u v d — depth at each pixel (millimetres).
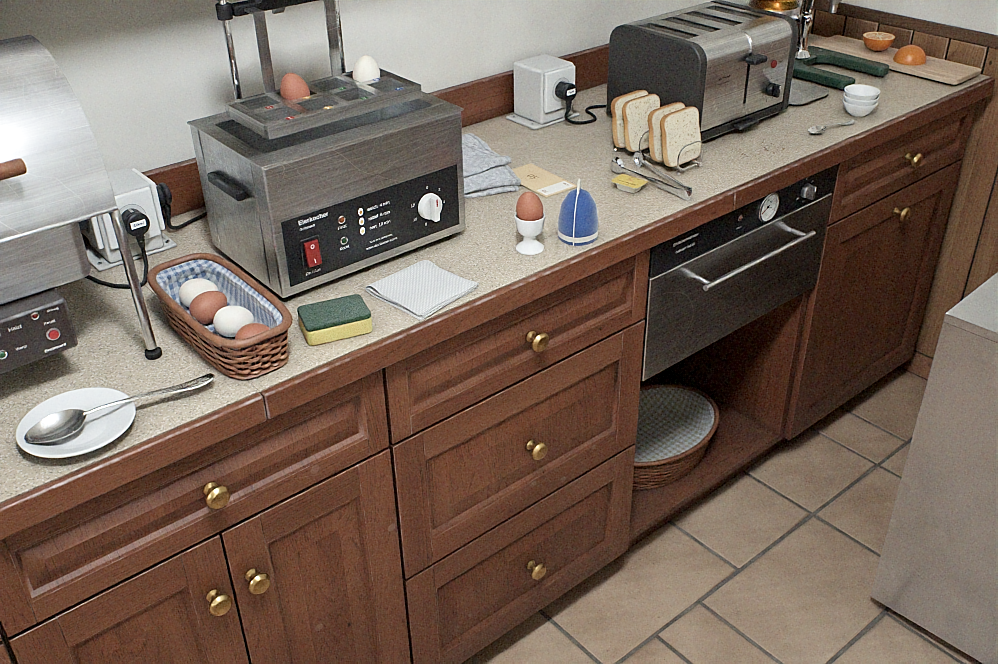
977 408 1741
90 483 1160
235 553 1384
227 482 1323
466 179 1804
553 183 1828
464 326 1469
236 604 1437
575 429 1809
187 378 1311
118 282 1538
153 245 1610
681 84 1914
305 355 1353
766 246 1983
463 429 1599
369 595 1622
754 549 2262
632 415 1915
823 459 2529
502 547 1810
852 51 2444
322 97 1490
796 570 2205
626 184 1787
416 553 1651
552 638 2055
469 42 2030
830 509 2371
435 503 1641
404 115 1509
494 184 1790
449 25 1980
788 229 2012
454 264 1570
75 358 1356
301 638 1556
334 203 1451
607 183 1829
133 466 1189
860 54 2422
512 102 2149
